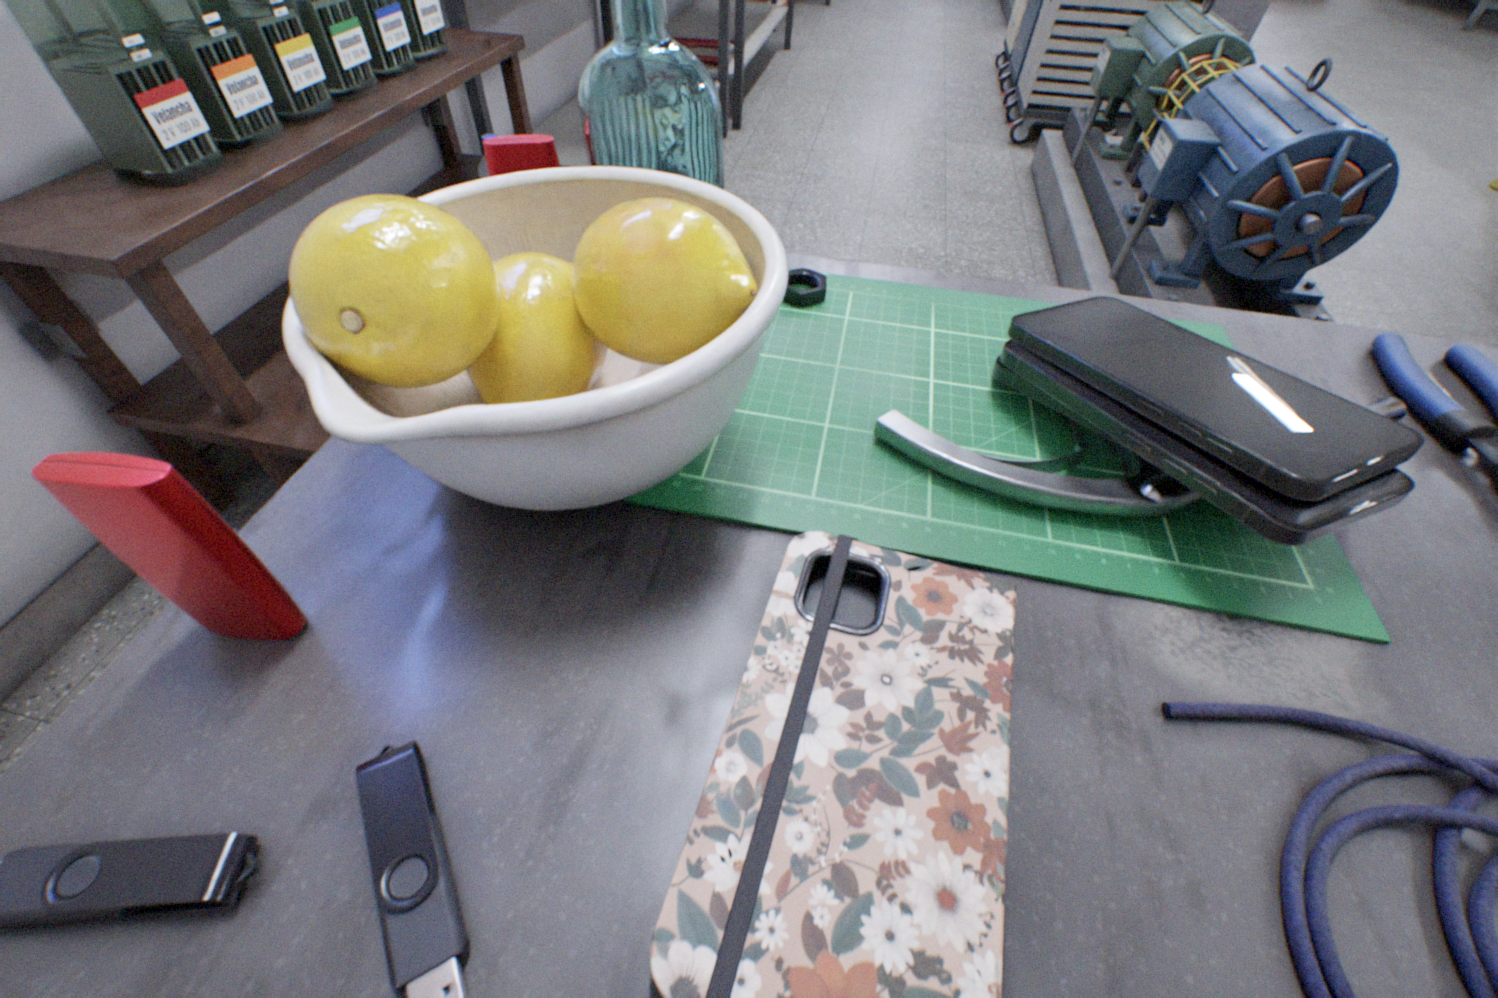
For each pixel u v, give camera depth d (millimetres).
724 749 189
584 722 210
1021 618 241
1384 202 1375
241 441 1105
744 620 237
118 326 1156
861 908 162
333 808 190
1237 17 4216
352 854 182
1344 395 340
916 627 218
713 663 225
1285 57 4218
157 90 950
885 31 4424
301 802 191
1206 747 209
